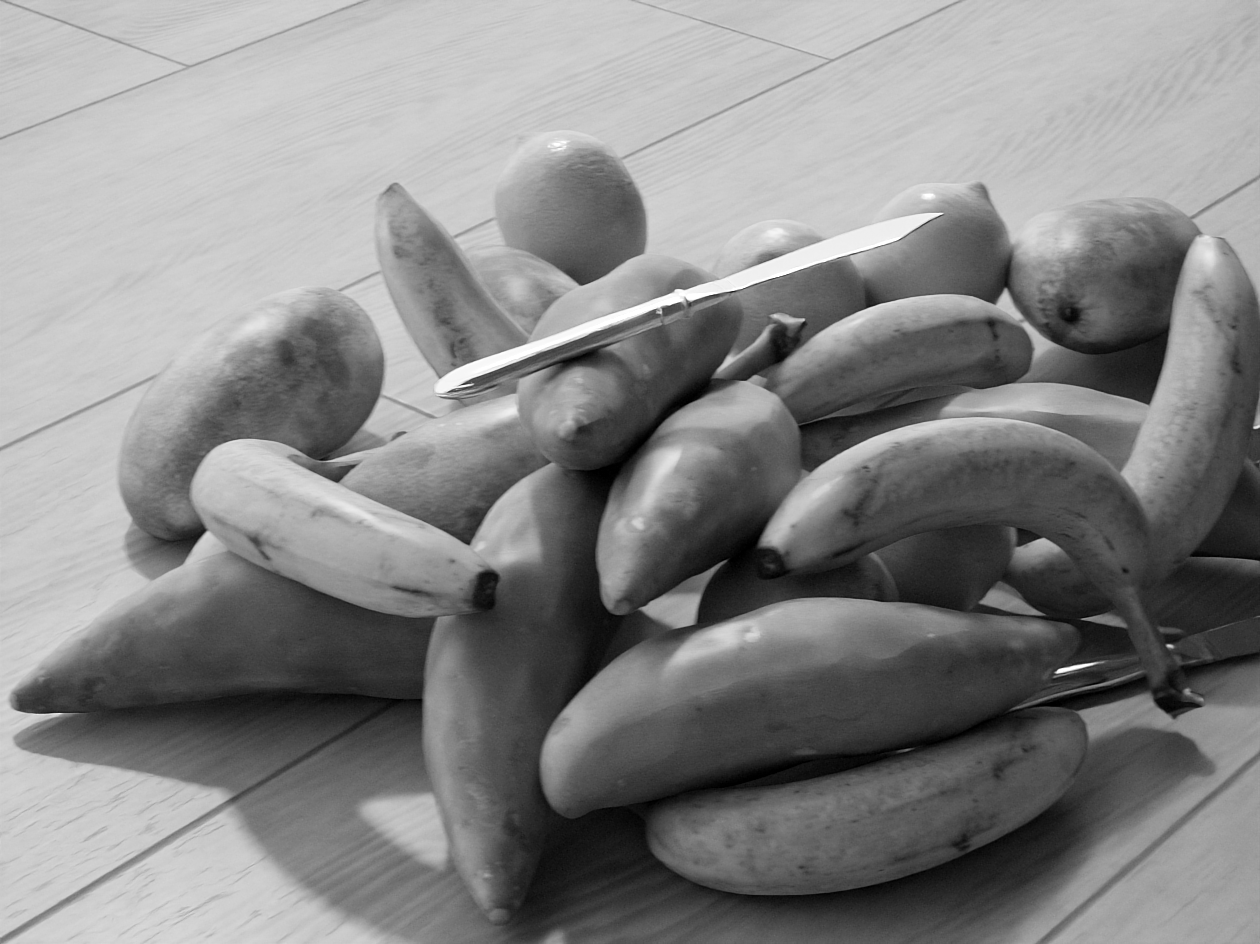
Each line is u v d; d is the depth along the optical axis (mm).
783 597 1009
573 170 1314
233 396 1168
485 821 955
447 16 1659
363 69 1590
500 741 966
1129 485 1058
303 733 1051
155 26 1642
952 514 1016
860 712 960
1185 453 1093
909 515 1004
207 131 1516
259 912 963
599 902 969
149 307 1341
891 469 1004
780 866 947
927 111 1548
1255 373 1112
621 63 1601
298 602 1030
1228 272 1125
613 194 1317
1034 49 1625
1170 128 1531
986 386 1241
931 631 973
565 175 1313
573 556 1003
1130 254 1261
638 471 991
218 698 1069
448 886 975
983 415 1154
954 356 1181
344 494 997
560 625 988
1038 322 1263
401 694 1054
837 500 993
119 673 1040
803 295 1226
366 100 1553
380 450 1093
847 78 1586
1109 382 1288
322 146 1501
